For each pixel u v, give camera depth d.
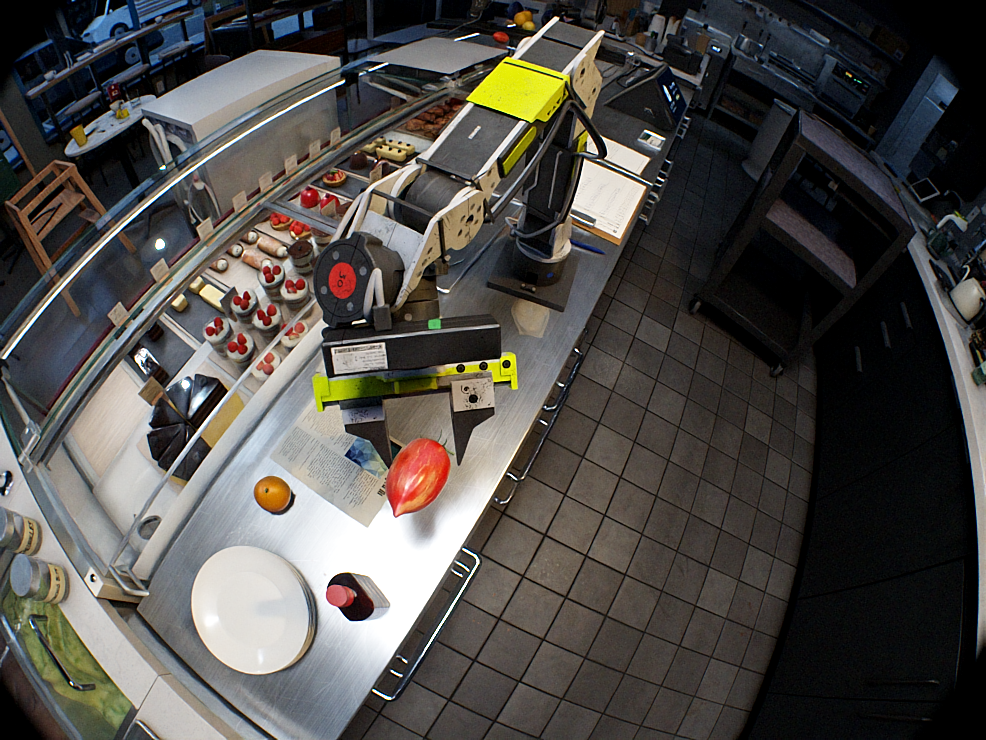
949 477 0.645
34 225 1.189
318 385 0.364
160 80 2.370
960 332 0.785
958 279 1.018
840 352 1.555
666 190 2.436
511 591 1.209
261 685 0.388
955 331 0.791
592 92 0.397
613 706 1.023
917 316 0.999
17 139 1.294
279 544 0.489
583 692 1.049
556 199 0.547
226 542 0.477
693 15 1.935
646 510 1.378
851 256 1.304
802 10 2.201
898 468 0.898
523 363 0.666
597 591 1.226
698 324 1.846
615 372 1.654
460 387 0.379
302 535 0.500
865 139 2.604
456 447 0.401
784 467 1.507
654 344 1.749
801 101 2.635
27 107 1.345
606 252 0.824
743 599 1.217
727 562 1.290
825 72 2.346
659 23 1.759
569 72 0.322
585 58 0.320
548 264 0.683
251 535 0.489
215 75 1.161
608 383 1.624
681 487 1.430
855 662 0.667
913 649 0.499
